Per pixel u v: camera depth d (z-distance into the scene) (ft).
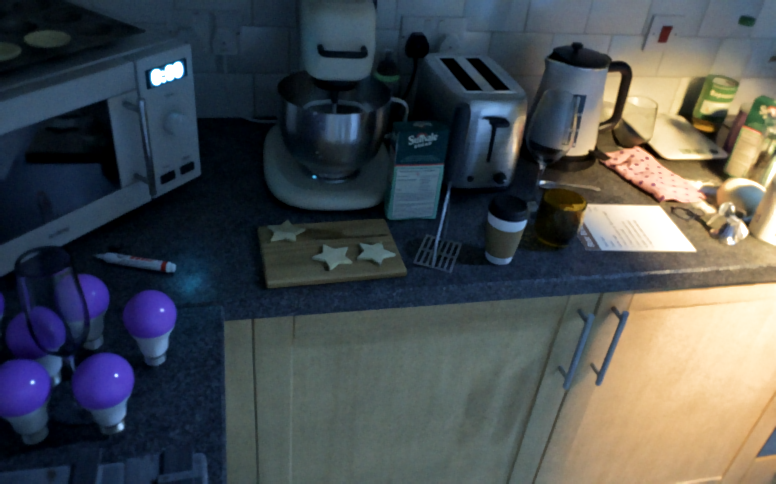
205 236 3.490
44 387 2.205
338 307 3.250
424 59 4.288
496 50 4.828
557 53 4.340
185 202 3.739
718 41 5.192
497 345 3.793
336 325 3.407
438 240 3.652
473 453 4.369
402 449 4.175
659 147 4.811
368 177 3.932
